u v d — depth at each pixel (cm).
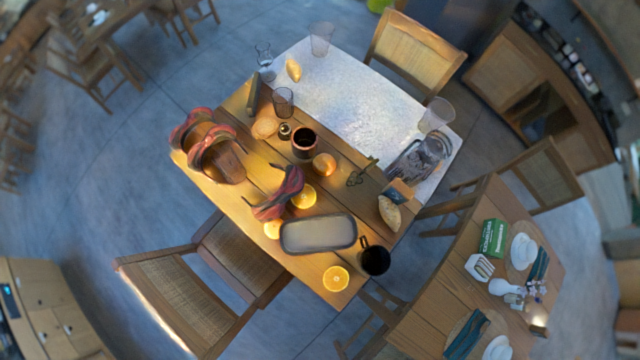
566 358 116.3
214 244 90.7
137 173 140.0
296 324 125.9
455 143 73.0
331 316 128.1
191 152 60.0
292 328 125.2
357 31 179.1
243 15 179.3
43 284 83.5
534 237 67.1
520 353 56.7
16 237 112.9
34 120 145.7
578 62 82.9
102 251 125.5
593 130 84.5
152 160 142.8
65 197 130.8
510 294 59.6
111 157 141.4
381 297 131.9
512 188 153.8
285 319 126.3
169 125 149.2
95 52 114.6
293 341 123.3
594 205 161.1
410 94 165.2
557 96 124.5
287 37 172.6
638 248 83.5
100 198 133.8
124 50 168.0
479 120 165.7
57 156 138.1
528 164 82.2
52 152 138.6
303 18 180.1
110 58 106.0
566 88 87.9
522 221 68.2
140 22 179.5
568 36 76.3
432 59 81.3
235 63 163.7
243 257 90.4
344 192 67.3
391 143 71.2
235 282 87.7
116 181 137.7
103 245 126.5
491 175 72.2
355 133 71.2
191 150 60.4
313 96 73.5
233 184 66.1
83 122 147.2
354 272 62.5
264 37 171.8
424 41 76.4
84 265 121.0
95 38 82.0
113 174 138.6
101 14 79.7
